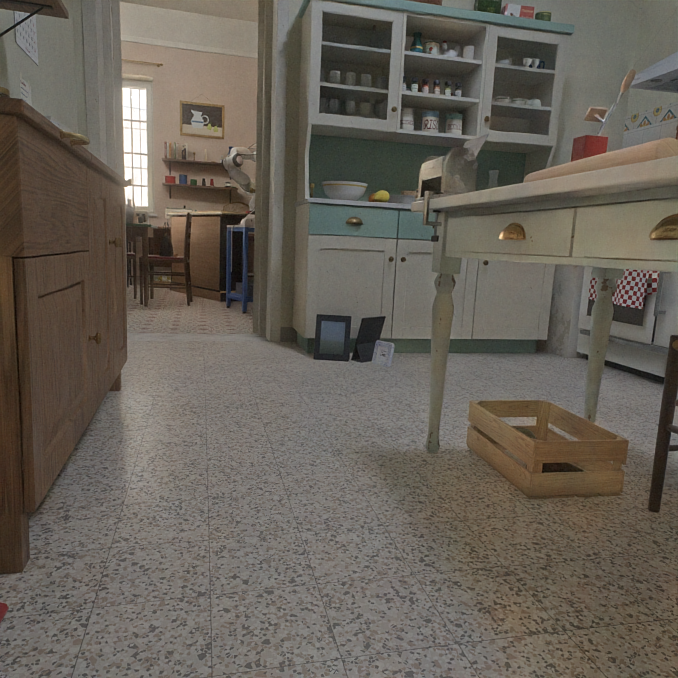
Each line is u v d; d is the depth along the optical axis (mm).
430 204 1637
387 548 1242
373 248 3322
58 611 996
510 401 1907
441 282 1732
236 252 6037
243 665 886
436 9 3290
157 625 968
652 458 1887
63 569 1117
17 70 2222
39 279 1098
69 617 981
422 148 3741
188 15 7167
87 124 3270
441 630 987
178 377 2667
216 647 922
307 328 3311
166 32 7142
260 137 3815
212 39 7274
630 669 923
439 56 3371
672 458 1898
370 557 1203
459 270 1729
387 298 3394
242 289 5090
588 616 1048
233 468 1635
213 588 1074
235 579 1105
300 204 3411
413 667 899
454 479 1631
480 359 3458
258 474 1601
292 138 3554
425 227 3374
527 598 1091
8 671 861
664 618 1057
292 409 2238
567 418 1814
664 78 3196
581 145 1798
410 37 3598
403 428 2067
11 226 992
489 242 1440
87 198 1559
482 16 3358
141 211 5365
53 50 2763
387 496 1498
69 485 1484
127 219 5268
